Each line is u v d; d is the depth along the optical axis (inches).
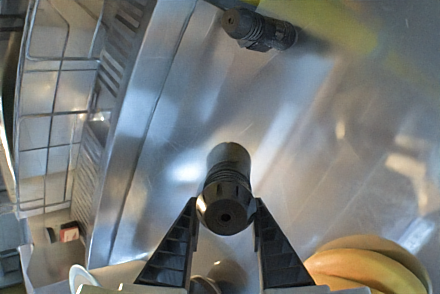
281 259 5.62
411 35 9.65
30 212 28.03
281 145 13.98
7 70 21.71
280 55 13.52
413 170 10.18
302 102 13.09
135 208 22.47
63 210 30.94
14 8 19.98
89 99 24.89
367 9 10.65
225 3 18.15
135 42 16.52
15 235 111.98
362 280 10.37
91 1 24.37
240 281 16.40
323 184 12.79
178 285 5.41
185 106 17.77
